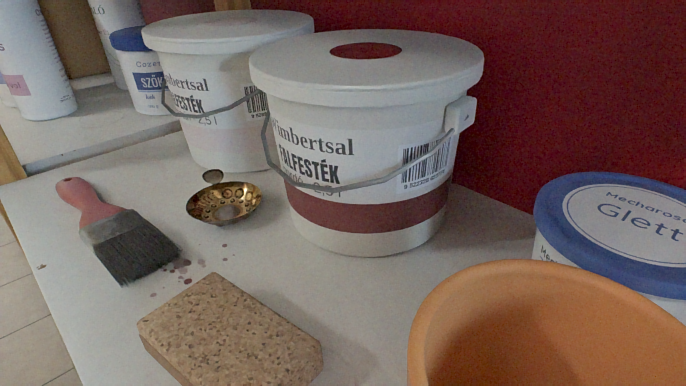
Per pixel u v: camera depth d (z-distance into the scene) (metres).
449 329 0.206
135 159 0.535
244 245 0.380
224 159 0.484
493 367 0.232
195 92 0.440
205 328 0.263
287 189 0.372
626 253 0.222
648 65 0.314
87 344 0.290
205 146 0.481
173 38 0.403
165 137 0.593
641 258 0.219
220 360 0.243
